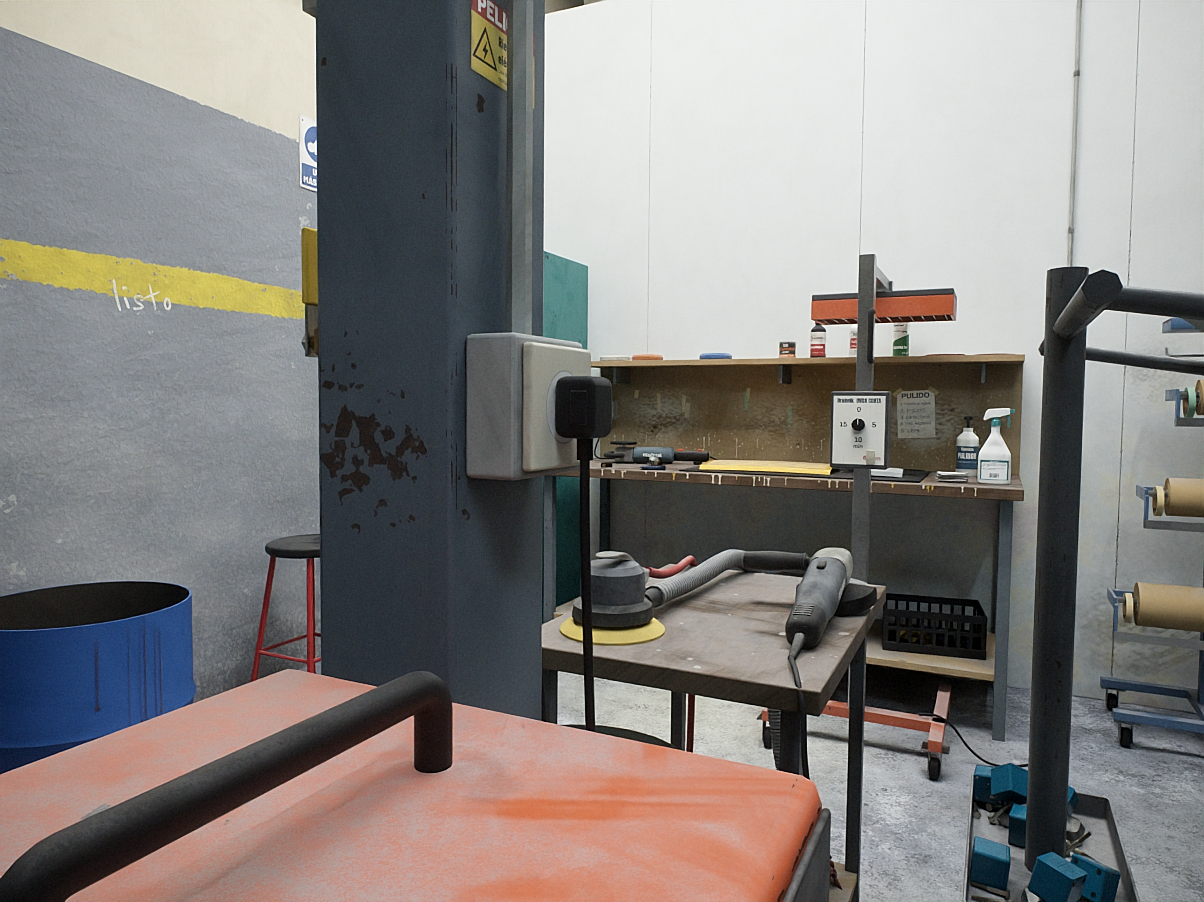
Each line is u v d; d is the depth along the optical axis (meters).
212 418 3.021
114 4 2.641
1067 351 1.068
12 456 2.409
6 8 2.356
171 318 2.859
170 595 2.496
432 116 0.519
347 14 0.547
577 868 0.263
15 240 2.398
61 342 2.525
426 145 0.522
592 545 4.130
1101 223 3.101
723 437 3.788
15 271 2.400
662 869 0.263
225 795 0.237
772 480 3.037
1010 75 3.215
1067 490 1.075
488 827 0.288
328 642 0.579
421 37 0.520
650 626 1.115
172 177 2.845
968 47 3.276
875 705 3.091
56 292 2.507
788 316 3.642
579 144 4.066
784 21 3.595
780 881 0.269
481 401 0.526
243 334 3.134
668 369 3.894
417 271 0.530
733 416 3.762
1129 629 3.114
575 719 2.927
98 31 2.597
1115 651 3.140
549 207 4.157
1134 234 3.055
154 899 0.245
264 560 3.258
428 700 0.321
